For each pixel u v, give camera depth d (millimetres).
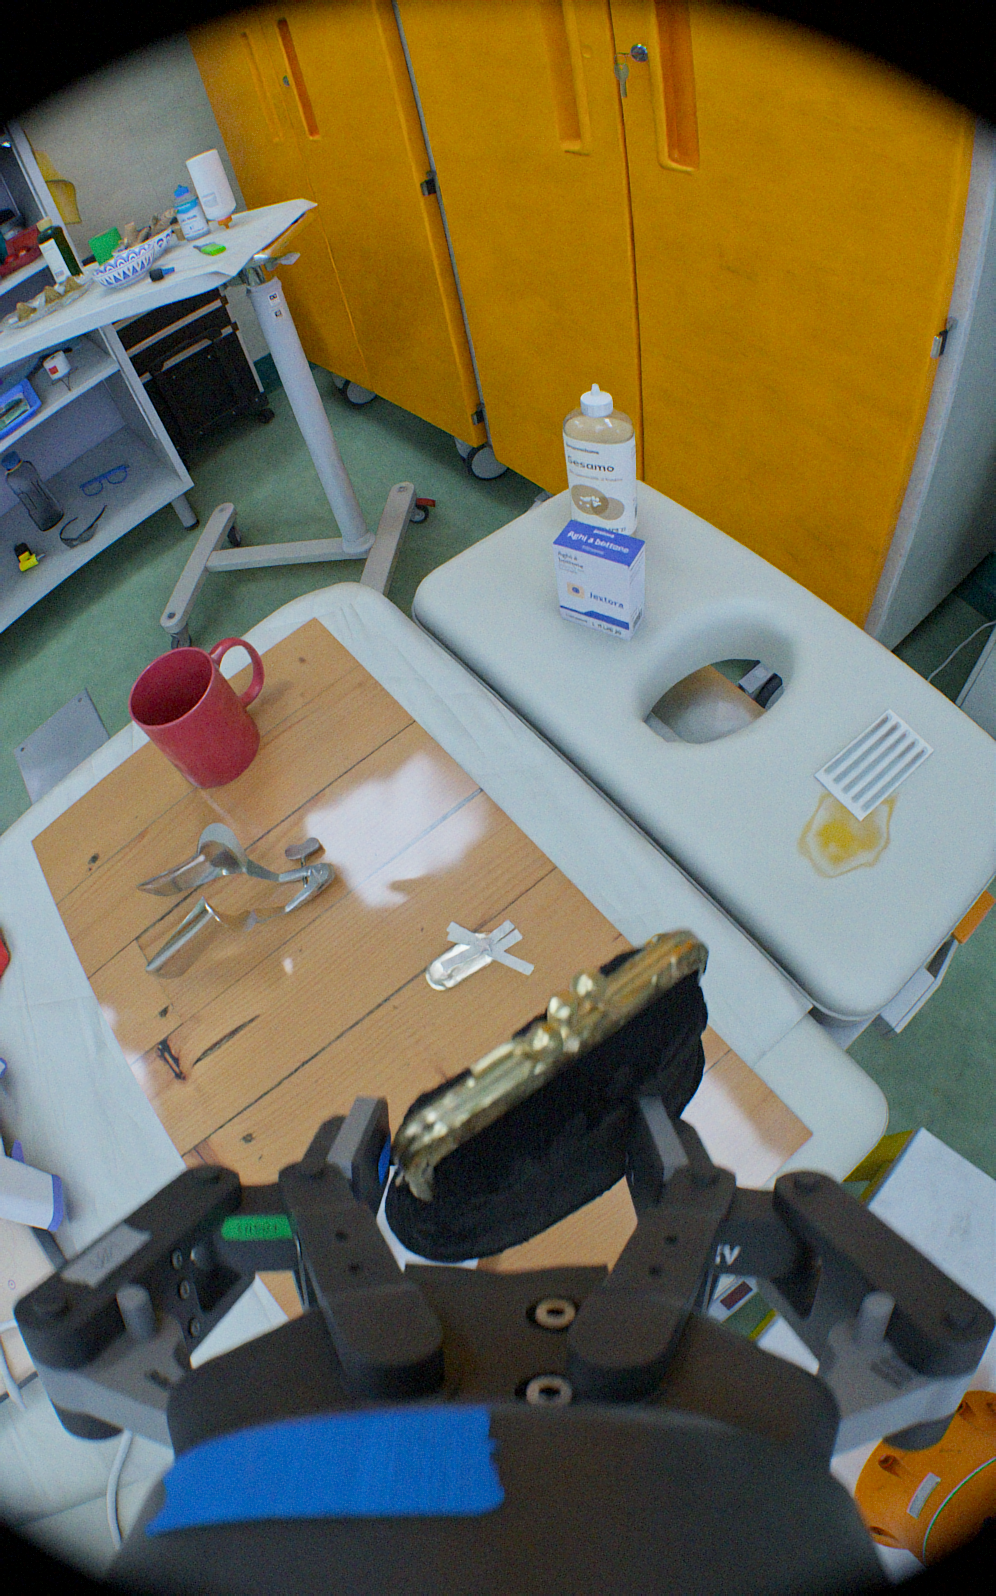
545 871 558
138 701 581
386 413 2048
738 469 998
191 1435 60
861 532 884
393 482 1871
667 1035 165
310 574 1749
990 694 1147
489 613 680
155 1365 77
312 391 1228
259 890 584
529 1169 161
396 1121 491
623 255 833
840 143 463
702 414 972
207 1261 117
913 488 795
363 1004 532
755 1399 68
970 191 423
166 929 580
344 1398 70
